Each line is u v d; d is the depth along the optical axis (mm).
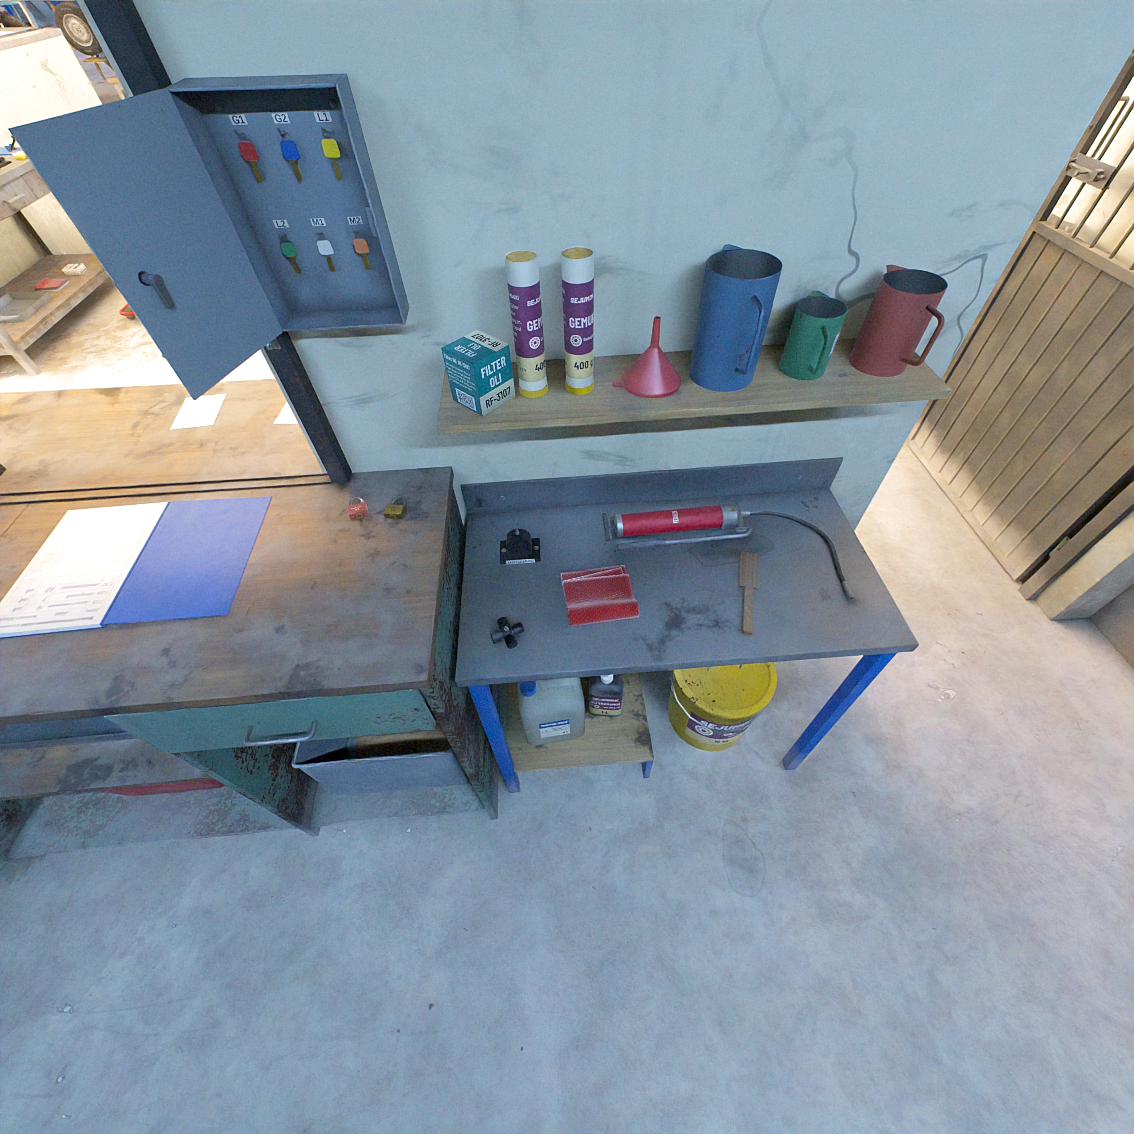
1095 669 1964
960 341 1143
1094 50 804
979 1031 1352
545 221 910
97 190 651
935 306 928
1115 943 1459
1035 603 2153
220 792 1685
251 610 1029
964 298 1071
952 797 1695
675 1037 1353
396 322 956
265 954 1488
